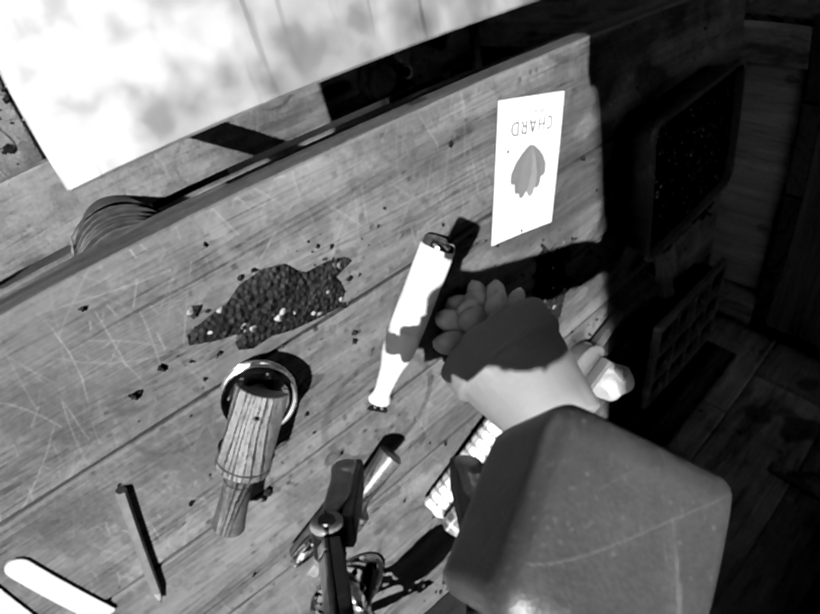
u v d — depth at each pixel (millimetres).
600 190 506
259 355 321
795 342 876
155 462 301
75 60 165
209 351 296
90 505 281
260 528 384
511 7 283
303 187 294
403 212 351
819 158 689
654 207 514
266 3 200
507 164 397
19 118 766
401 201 346
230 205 270
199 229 265
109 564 305
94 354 252
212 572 369
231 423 295
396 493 487
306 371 351
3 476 241
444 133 347
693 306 706
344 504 170
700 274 745
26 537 260
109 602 317
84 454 268
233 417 294
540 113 398
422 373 440
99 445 272
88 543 289
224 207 269
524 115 387
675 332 693
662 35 476
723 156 594
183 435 307
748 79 752
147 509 309
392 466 408
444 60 921
